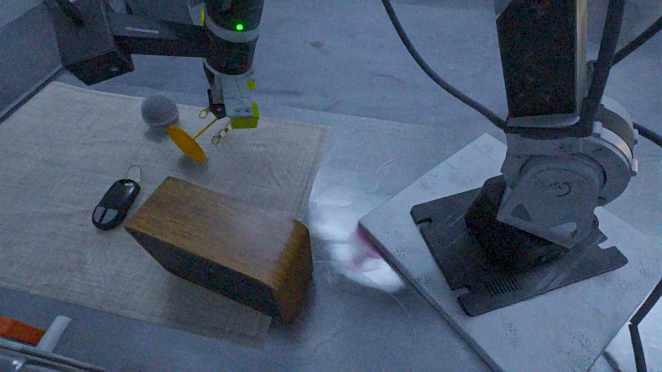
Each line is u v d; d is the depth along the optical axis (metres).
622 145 0.226
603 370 0.302
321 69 2.059
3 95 1.821
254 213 0.284
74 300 0.349
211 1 0.294
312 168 0.451
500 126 0.254
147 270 0.367
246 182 0.438
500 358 0.296
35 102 0.539
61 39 0.292
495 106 1.815
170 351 0.319
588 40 2.179
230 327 0.329
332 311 0.337
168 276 0.362
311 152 0.469
